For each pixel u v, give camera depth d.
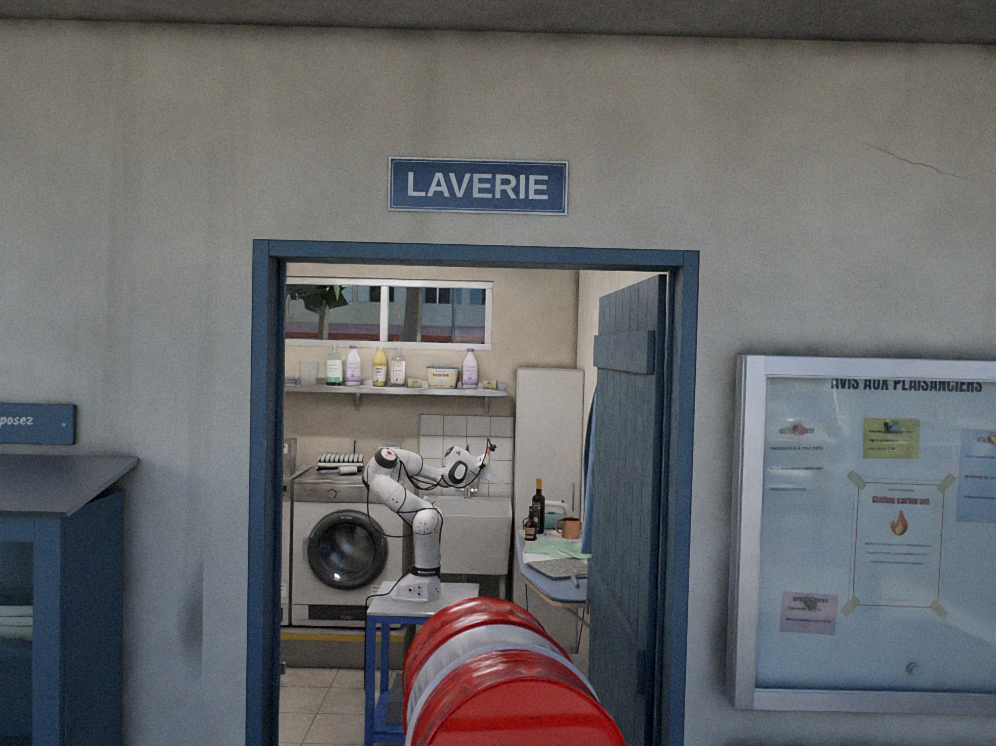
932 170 1.795
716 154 1.792
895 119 1.791
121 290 1.797
